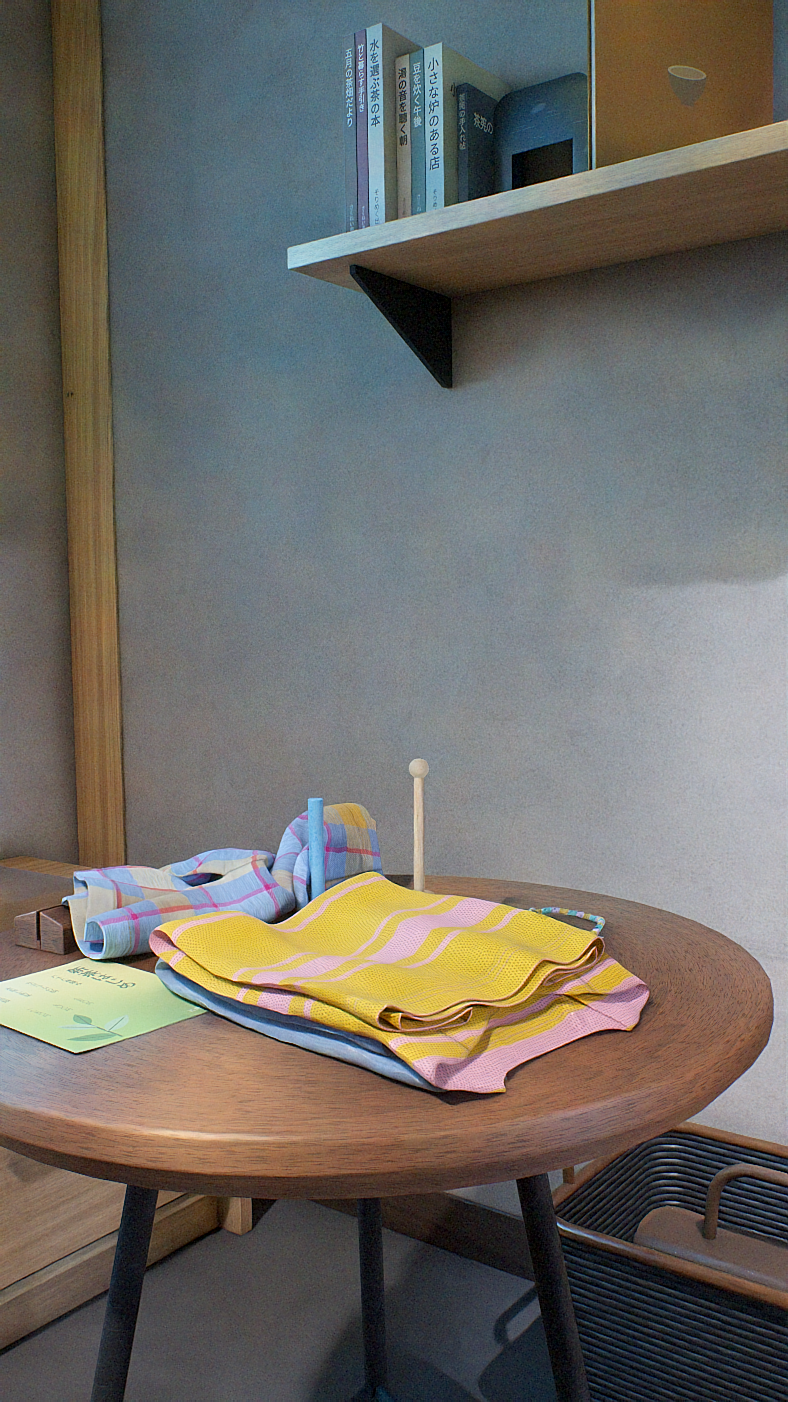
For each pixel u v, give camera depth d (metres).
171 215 1.594
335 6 1.410
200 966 0.614
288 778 1.538
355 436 1.436
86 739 1.760
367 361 1.418
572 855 1.299
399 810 1.435
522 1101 0.501
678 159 0.968
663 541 1.213
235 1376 1.200
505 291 1.301
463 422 1.344
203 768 1.629
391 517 1.413
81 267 1.697
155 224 1.613
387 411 1.406
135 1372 1.208
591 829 1.284
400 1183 0.481
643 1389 0.983
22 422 1.691
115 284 1.668
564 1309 0.641
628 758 1.252
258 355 1.519
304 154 1.453
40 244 1.704
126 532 1.689
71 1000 0.641
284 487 1.508
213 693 1.608
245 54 1.498
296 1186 0.478
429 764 1.404
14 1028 0.594
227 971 0.591
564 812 1.302
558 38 1.243
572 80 1.147
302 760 1.521
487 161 1.216
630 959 0.703
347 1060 0.543
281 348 1.496
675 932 0.760
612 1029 0.586
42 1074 0.539
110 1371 0.651
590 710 1.275
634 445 1.224
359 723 1.462
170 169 1.590
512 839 1.343
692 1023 0.592
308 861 0.809
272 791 1.556
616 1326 0.990
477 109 1.199
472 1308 1.313
